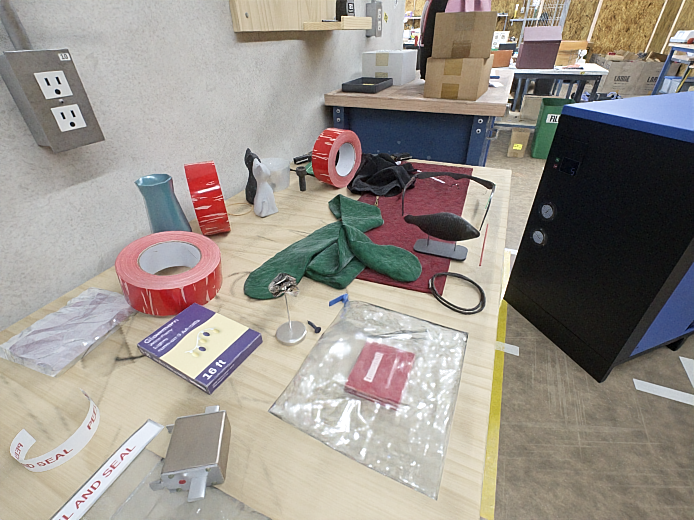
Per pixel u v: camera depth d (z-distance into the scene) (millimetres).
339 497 279
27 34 422
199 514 271
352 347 410
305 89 1020
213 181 566
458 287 502
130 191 586
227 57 721
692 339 1440
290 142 1006
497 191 792
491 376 374
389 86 1176
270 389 364
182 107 646
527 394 1237
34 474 297
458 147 1067
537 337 1463
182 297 443
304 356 400
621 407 1190
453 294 489
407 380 357
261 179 663
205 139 712
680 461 1040
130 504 277
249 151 713
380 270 512
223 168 778
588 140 1121
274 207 707
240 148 815
